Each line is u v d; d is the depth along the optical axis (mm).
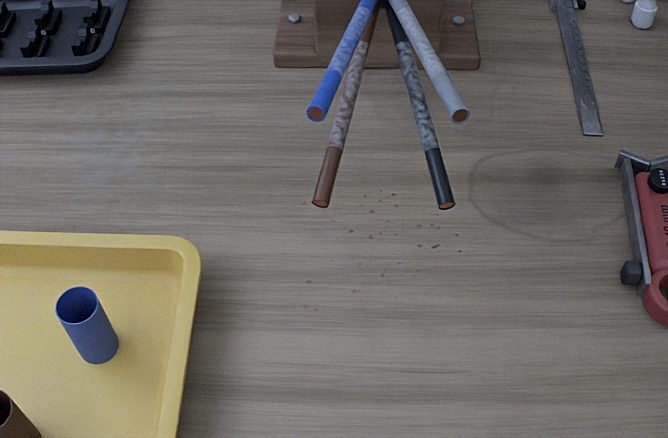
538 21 670
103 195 551
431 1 574
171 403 416
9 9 697
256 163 567
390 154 570
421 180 554
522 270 503
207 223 533
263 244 521
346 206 540
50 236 491
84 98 618
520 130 584
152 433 430
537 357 461
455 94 364
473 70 628
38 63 611
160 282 497
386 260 510
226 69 635
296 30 640
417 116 433
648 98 606
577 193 543
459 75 624
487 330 475
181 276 494
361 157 569
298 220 533
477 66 623
